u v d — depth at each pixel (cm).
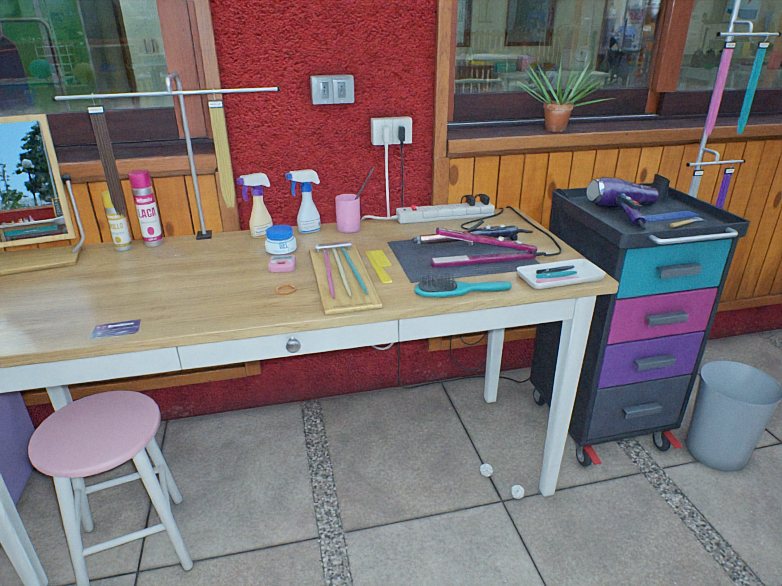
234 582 144.7
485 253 148.7
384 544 155.0
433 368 220.4
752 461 182.0
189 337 113.0
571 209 162.3
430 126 175.5
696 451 182.1
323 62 159.6
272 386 206.7
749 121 204.2
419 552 152.7
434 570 147.6
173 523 141.3
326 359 206.8
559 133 183.6
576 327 140.5
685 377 171.4
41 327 115.7
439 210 171.5
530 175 189.9
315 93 159.0
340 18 155.3
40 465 121.9
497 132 185.3
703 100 208.2
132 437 130.0
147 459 132.7
